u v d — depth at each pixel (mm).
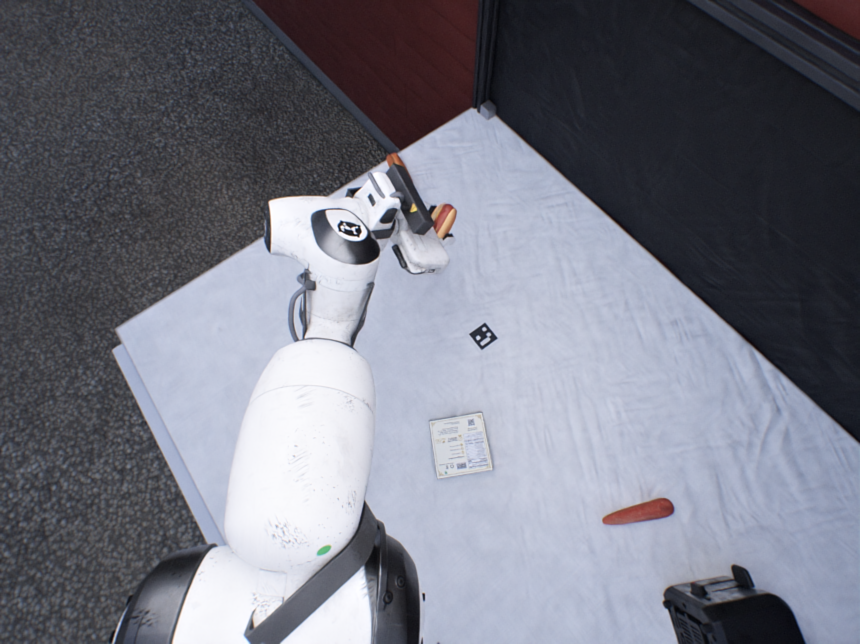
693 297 1012
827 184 638
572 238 1079
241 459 264
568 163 1109
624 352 965
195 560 272
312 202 526
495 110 1215
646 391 931
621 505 847
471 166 1171
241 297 1034
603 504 848
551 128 1081
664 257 1036
